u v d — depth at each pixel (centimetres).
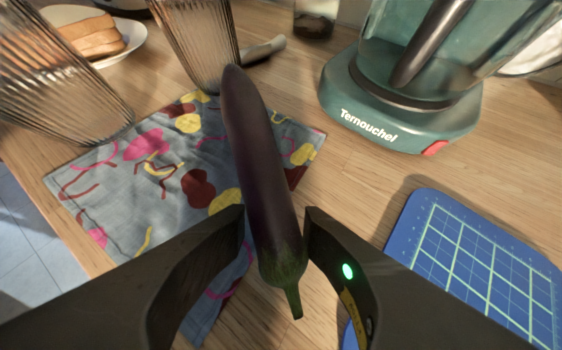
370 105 14.8
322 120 19.1
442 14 7.4
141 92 20.0
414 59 9.1
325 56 28.2
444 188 15.0
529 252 12.0
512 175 16.3
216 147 15.9
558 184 16.0
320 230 7.7
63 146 15.1
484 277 11.0
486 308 10.1
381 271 5.0
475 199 14.5
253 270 10.7
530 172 16.6
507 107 22.8
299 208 13.2
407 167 16.1
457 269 11.2
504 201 14.6
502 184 15.6
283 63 26.0
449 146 18.0
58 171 13.6
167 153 15.2
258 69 24.5
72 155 14.6
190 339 8.8
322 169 15.4
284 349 8.8
